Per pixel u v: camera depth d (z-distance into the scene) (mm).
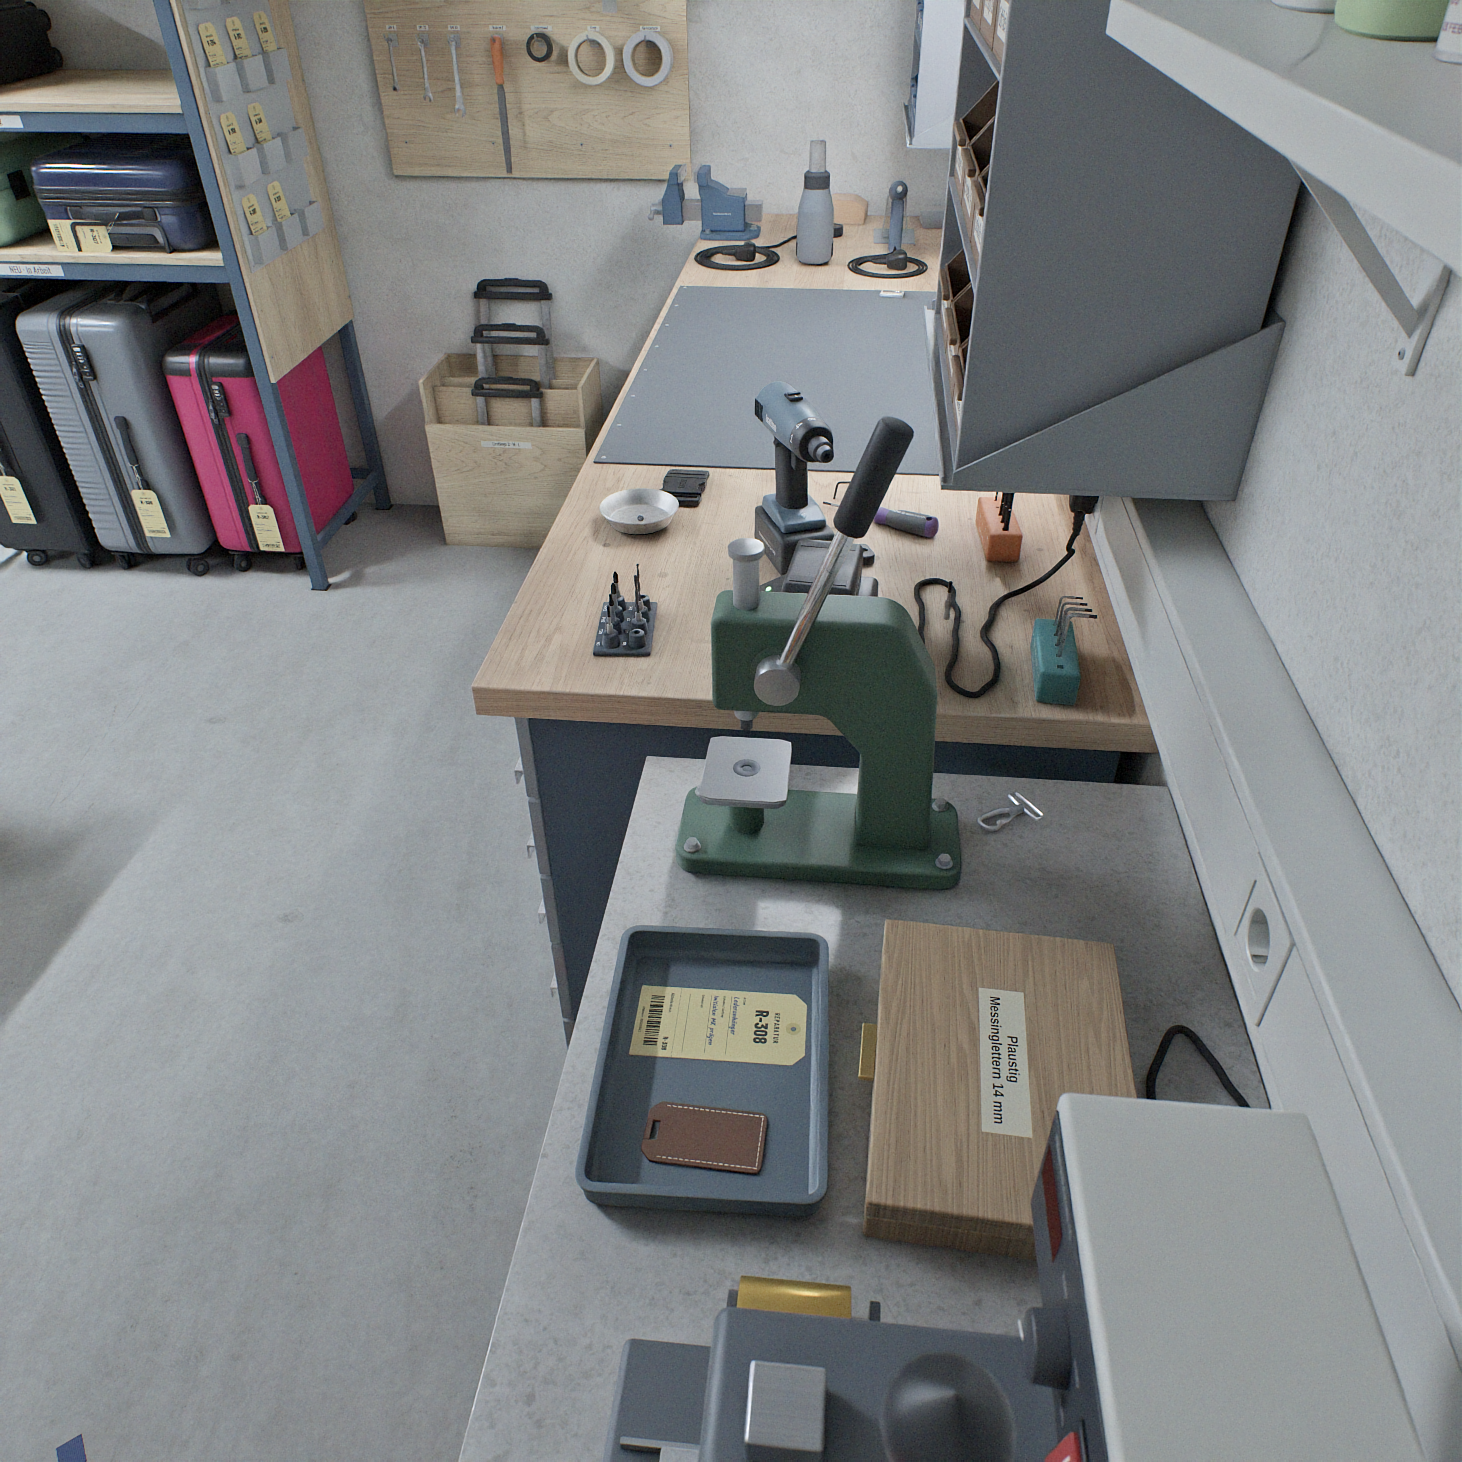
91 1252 1639
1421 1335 508
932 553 1456
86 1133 1796
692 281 2452
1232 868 776
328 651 2919
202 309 3106
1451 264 287
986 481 1024
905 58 2727
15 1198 1708
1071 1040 851
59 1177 1735
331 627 3013
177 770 2531
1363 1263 564
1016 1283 749
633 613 1310
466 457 3204
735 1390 446
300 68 2846
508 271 3131
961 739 1197
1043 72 843
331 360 3342
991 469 1016
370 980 2043
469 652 2911
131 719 2686
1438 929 639
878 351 2069
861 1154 825
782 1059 887
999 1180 760
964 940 931
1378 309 755
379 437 3477
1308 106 386
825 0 2672
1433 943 643
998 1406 276
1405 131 325
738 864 1044
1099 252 915
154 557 3333
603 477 1648
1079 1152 439
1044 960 914
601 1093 844
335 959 2083
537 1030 1951
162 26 2348
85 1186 1723
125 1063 1902
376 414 3432
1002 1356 456
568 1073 883
